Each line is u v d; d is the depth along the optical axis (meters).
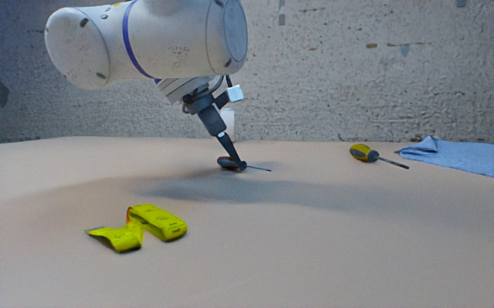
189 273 0.228
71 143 1.122
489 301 0.189
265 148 0.894
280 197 0.412
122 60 0.379
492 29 1.125
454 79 1.185
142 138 1.259
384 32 1.244
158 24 0.342
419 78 1.224
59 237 0.296
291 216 0.341
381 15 1.240
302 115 1.405
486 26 1.130
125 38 0.361
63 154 0.848
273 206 0.376
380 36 1.251
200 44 0.333
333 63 1.326
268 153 0.798
